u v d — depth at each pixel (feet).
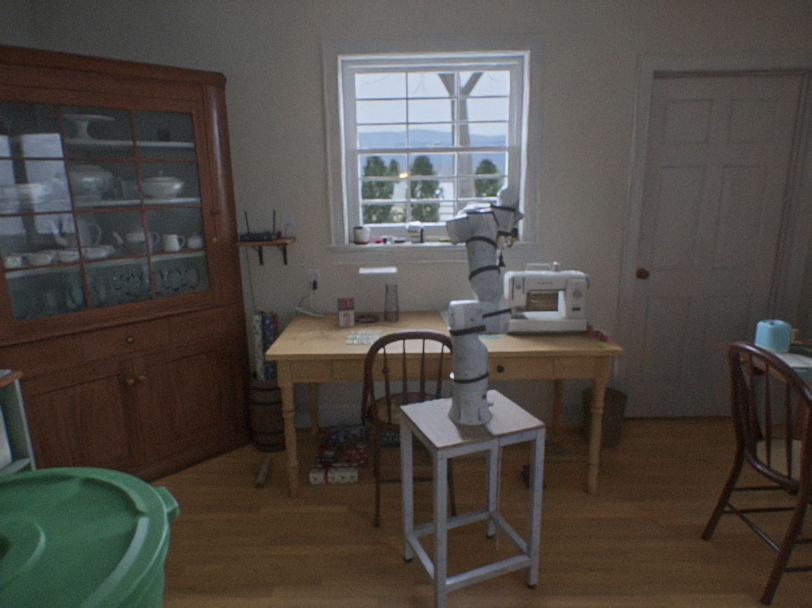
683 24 9.020
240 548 7.354
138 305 8.466
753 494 8.360
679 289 10.365
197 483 8.960
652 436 10.264
